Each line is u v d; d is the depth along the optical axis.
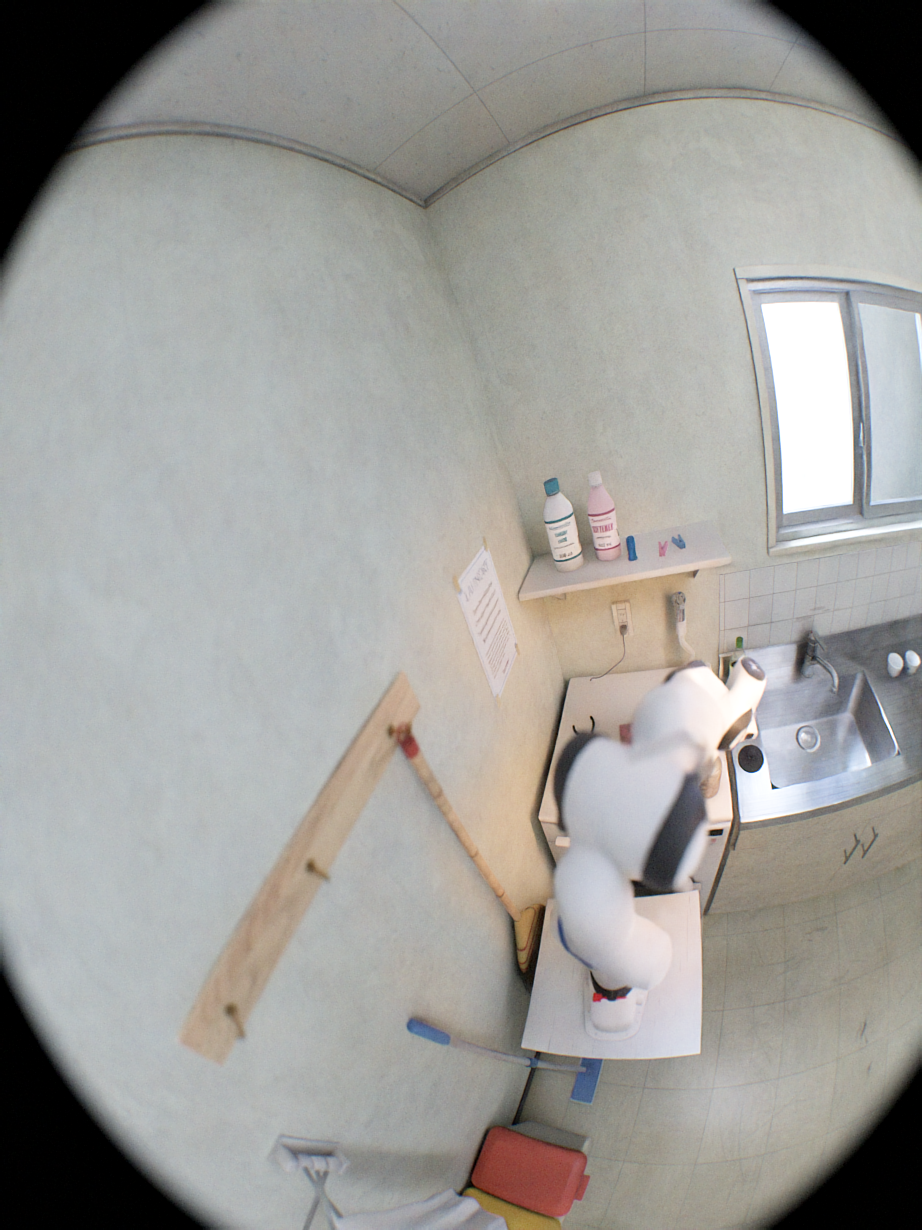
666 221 0.561
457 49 0.224
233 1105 0.123
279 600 0.382
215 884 0.243
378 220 0.564
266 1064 0.198
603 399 0.890
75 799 0.119
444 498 0.747
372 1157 0.235
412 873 0.531
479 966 0.662
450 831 0.644
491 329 0.906
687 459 0.864
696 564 0.775
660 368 0.779
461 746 0.715
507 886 0.830
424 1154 0.326
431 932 0.544
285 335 0.382
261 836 0.312
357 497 0.517
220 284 0.268
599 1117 0.604
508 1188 0.320
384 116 0.353
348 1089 0.280
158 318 0.198
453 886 0.626
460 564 0.783
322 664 0.434
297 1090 0.213
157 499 0.235
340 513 0.484
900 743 0.457
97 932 0.093
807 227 0.342
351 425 0.509
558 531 0.967
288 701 0.379
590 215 0.634
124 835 0.162
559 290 0.781
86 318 0.104
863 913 0.541
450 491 0.772
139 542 0.217
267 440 0.368
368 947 0.412
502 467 1.063
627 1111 0.582
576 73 0.306
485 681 0.835
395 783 0.531
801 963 0.635
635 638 1.210
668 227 0.568
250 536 0.347
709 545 0.803
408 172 0.577
